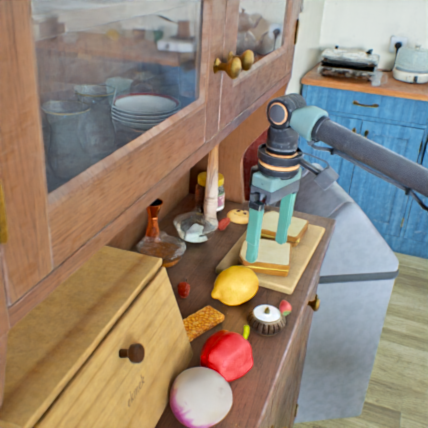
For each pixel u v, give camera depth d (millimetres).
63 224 499
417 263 2921
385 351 2279
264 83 1085
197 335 989
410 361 2232
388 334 2379
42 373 617
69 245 517
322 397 1863
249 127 1391
